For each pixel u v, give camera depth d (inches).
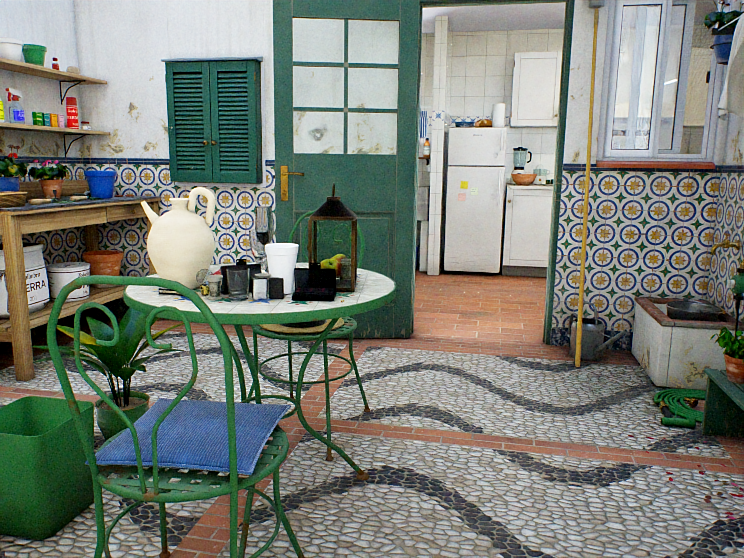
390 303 148.80
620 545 69.09
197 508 75.35
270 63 148.88
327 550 67.49
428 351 140.50
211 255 67.94
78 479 72.75
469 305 187.85
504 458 89.36
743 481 83.68
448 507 76.32
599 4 129.00
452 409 107.13
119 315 169.64
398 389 116.37
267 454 52.18
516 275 240.16
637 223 137.84
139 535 69.74
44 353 135.24
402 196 144.07
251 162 150.35
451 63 248.57
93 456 47.87
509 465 87.29
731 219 125.18
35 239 147.17
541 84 232.87
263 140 152.84
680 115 134.79
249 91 147.29
